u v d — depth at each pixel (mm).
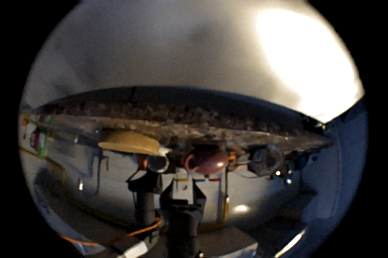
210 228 523
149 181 287
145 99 177
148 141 180
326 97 51
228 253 258
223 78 67
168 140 209
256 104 232
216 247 330
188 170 208
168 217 174
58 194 275
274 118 233
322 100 58
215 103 204
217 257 240
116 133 148
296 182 836
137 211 216
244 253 252
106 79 60
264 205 682
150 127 143
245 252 255
